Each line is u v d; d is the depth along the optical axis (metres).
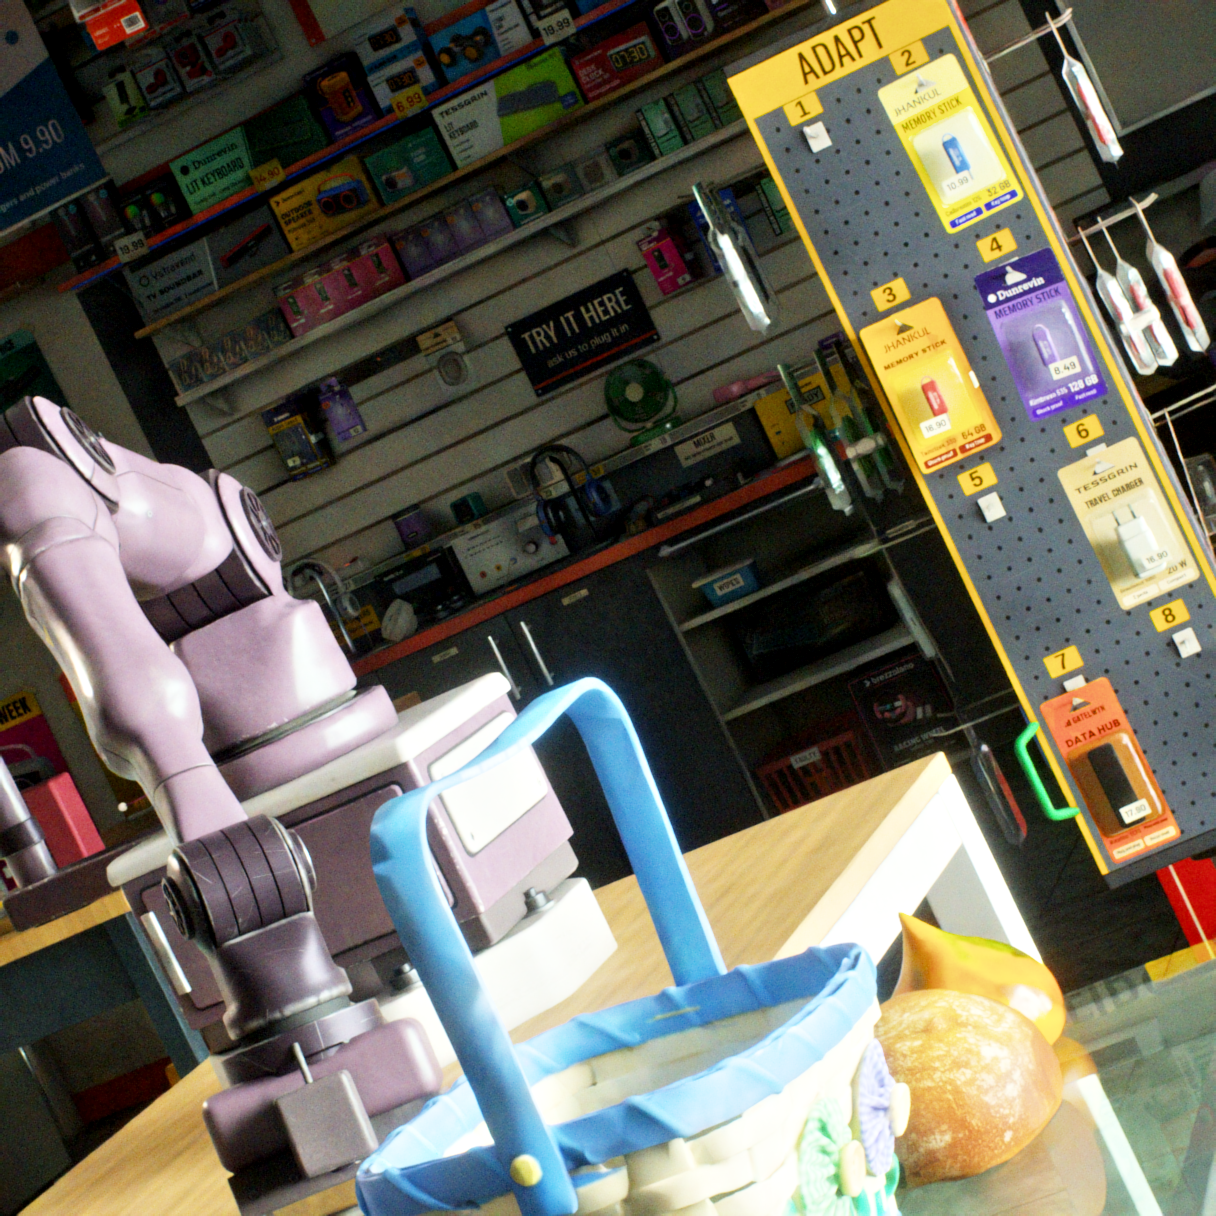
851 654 7.649
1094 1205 2.019
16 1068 7.621
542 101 7.760
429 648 7.807
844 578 7.801
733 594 7.614
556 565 7.952
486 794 1.818
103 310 8.381
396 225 8.112
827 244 3.567
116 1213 1.776
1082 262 7.657
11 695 8.687
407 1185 1.013
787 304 7.876
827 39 3.534
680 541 7.575
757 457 7.862
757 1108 0.991
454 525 8.234
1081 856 6.364
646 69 7.669
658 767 7.707
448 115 7.829
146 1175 1.849
